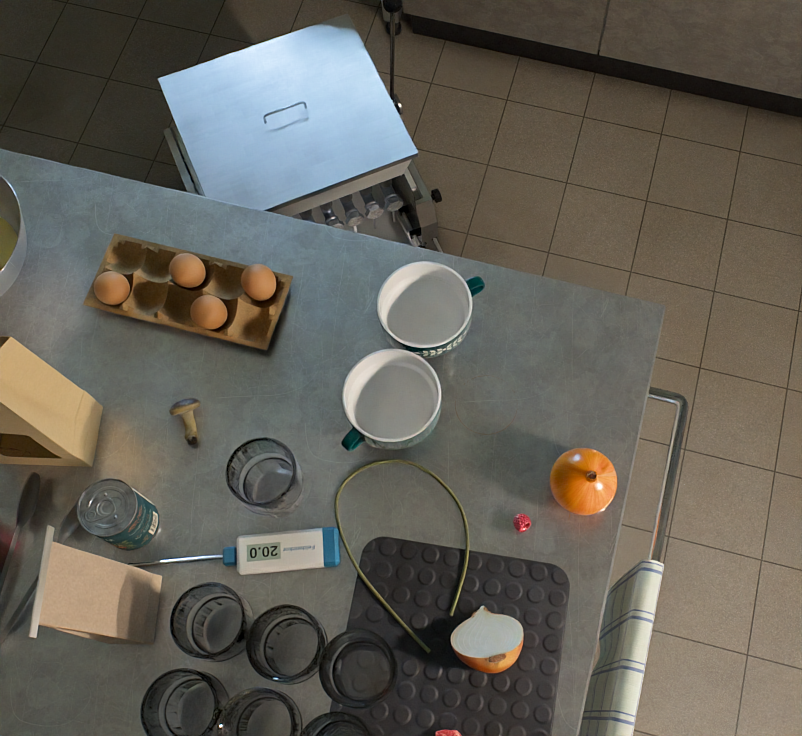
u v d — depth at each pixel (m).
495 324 1.320
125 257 1.345
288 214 2.059
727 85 2.475
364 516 1.223
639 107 2.523
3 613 1.175
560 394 1.285
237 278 1.333
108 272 1.284
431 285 1.304
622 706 1.158
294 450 1.253
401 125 1.934
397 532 1.216
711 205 2.420
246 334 1.303
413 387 1.271
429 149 2.470
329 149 1.912
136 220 1.372
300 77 1.973
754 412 2.224
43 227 1.366
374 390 1.270
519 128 2.496
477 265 1.353
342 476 1.241
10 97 2.512
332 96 1.957
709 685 2.007
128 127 2.483
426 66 2.563
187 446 1.253
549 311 1.328
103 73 2.543
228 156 1.903
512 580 1.193
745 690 2.005
